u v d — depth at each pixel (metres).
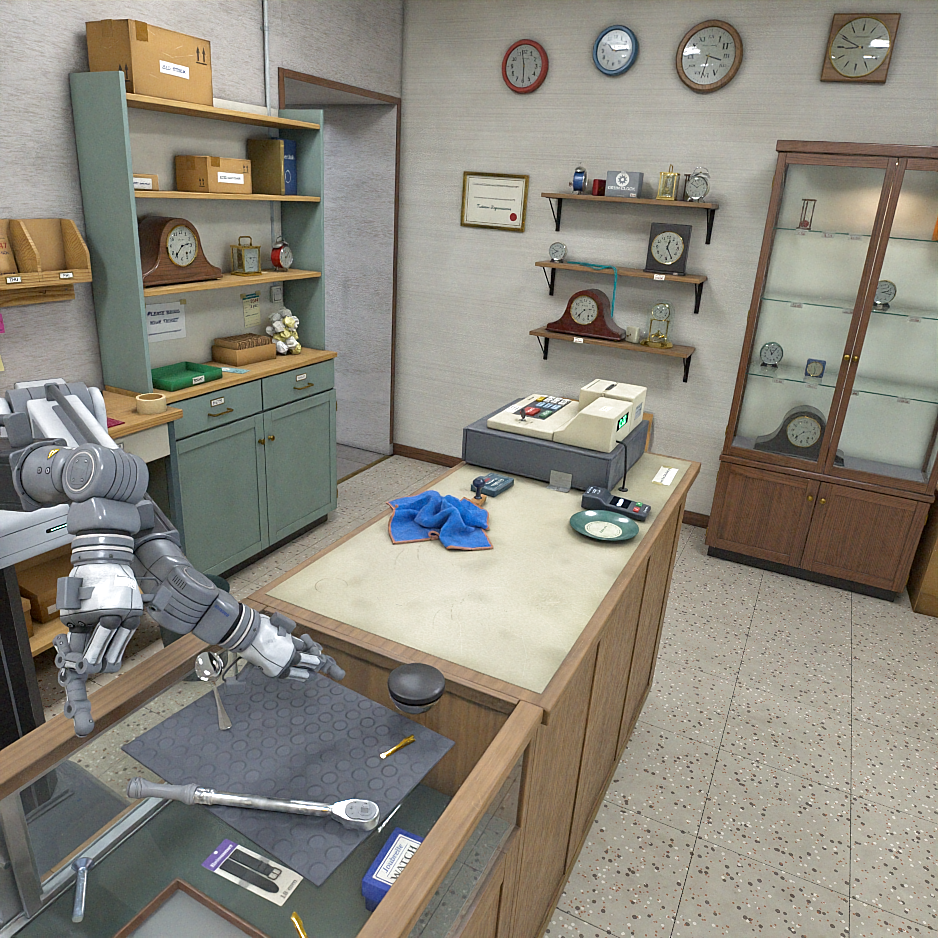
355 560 1.498
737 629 3.015
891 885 1.877
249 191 2.848
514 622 1.315
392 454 4.774
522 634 1.280
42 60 2.240
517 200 3.882
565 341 4.001
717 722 2.458
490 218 3.981
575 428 1.904
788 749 2.350
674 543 2.217
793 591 3.346
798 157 2.910
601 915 1.759
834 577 3.389
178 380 2.664
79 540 0.726
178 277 2.675
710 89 3.281
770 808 2.110
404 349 4.491
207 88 2.560
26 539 1.216
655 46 3.363
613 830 2.006
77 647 0.729
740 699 2.581
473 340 4.256
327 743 0.994
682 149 3.444
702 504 3.921
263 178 3.044
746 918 1.770
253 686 1.097
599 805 1.962
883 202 2.823
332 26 3.391
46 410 1.217
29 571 2.385
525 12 3.578
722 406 3.719
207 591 0.866
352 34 3.530
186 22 2.678
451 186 4.033
